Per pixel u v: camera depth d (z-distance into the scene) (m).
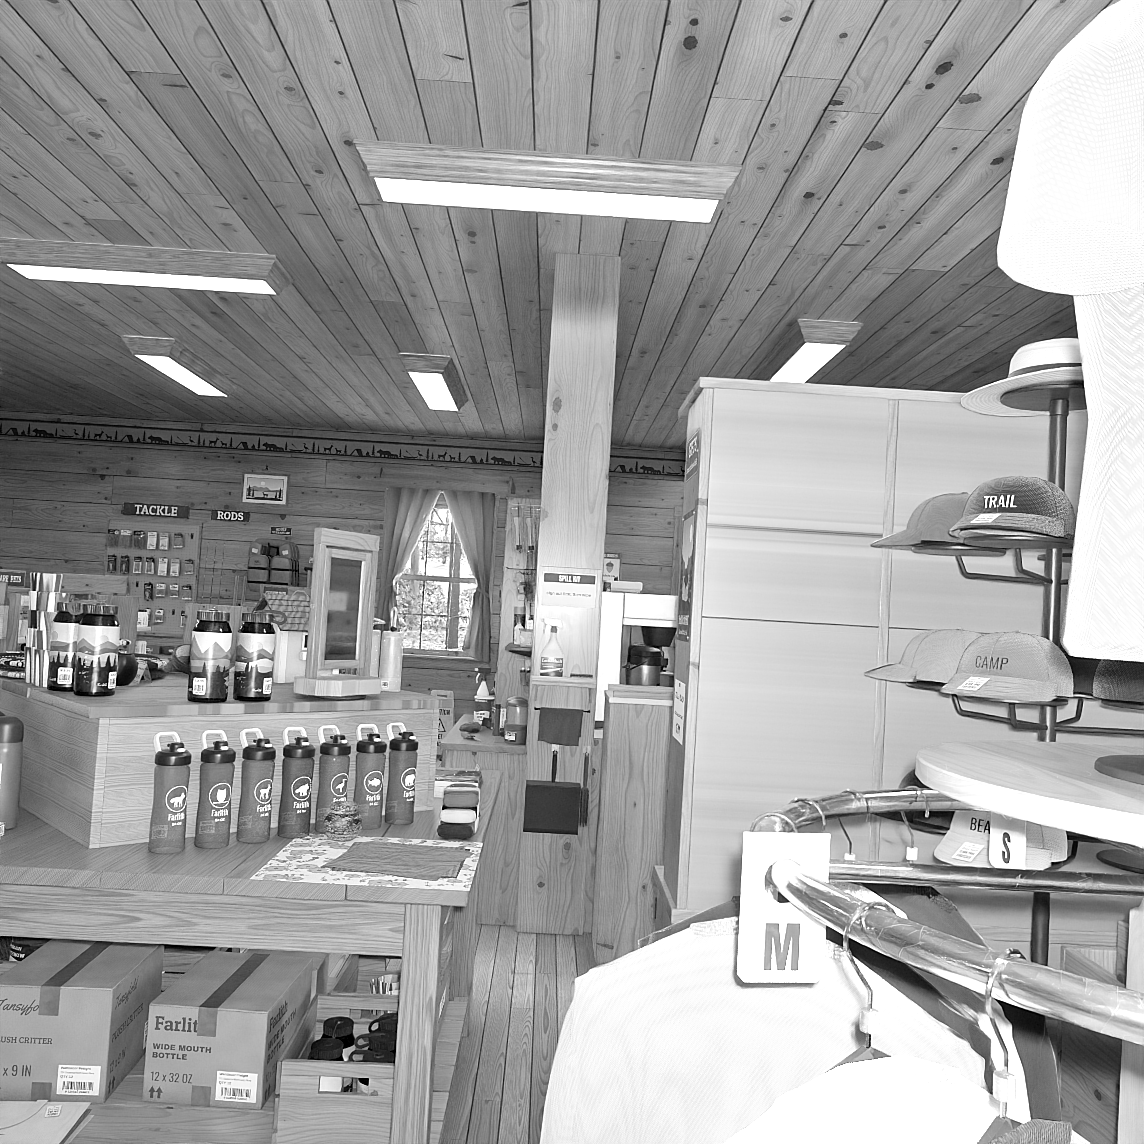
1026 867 1.558
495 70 3.090
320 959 3.189
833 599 2.159
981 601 2.166
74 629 2.426
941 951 0.626
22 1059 2.497
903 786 1.937
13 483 9.744
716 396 2.174
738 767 2.139
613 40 2.891
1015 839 1.229
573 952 4.266
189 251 4.872
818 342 5.465
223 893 2.019
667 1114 1.003
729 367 6.561
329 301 5.611
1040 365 1.788
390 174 3.645
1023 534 1.780
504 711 5.071
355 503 9.806
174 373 7.213
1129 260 0.753
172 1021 2.535
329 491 9.806
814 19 2.735
